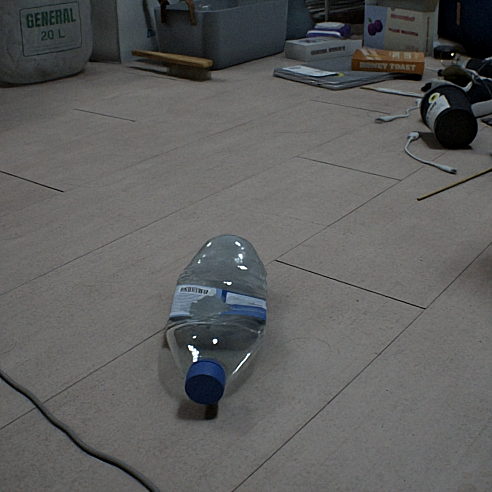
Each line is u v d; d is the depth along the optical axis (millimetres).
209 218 897
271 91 1519
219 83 1599
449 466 486
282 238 840
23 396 567
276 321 672
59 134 1257
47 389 577
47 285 742
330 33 2015
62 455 503
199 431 529
